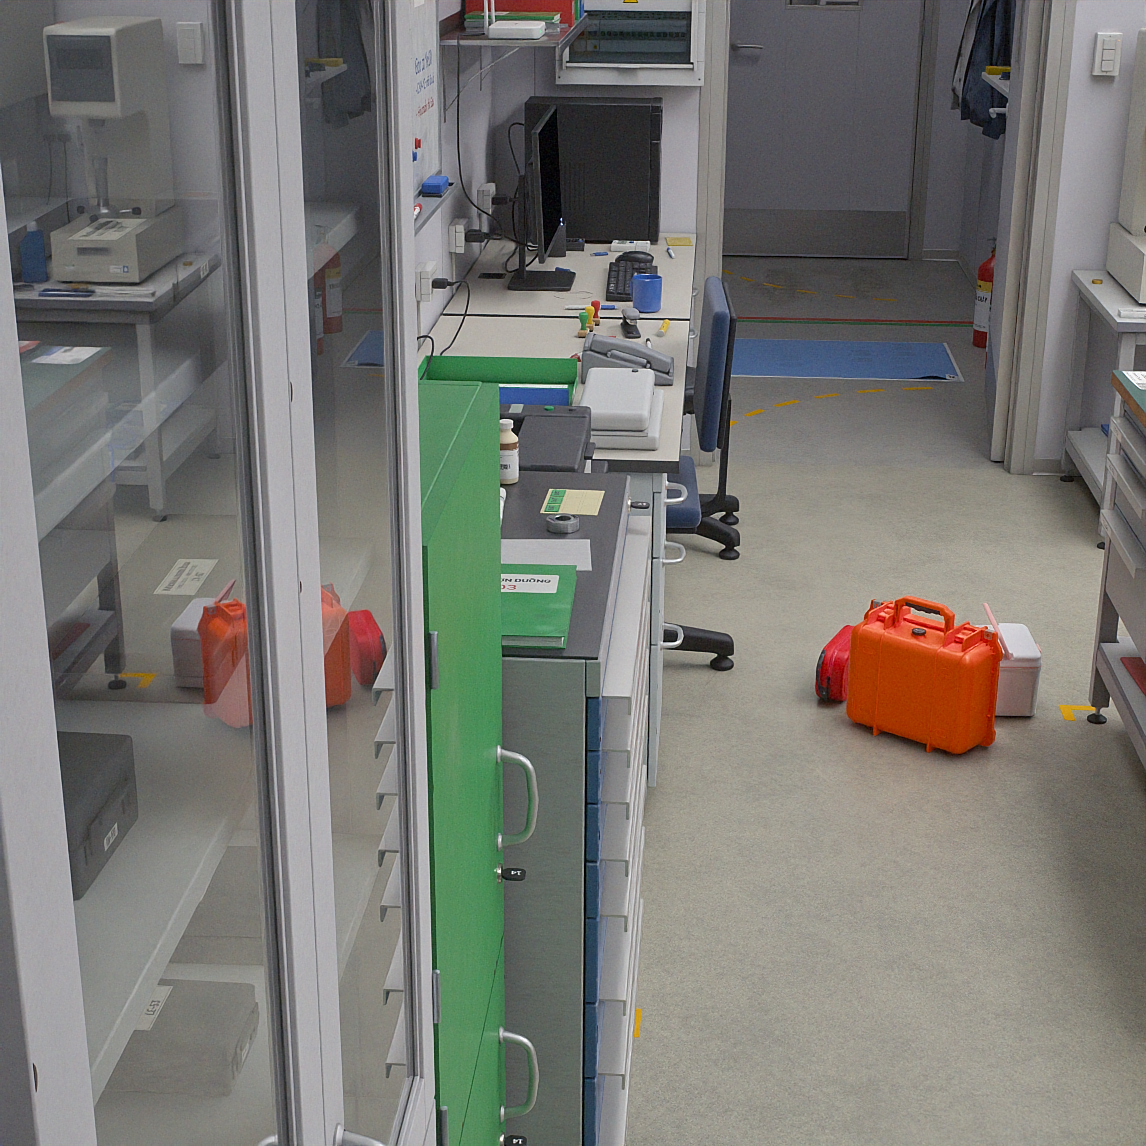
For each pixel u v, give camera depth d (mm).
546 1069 2355
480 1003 2021
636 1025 3139
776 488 5897
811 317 8183
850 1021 3155
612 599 2383
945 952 3359
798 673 4530
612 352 4142
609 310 4811
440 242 4763
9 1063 644
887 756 4106
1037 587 5088
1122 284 5524
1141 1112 2927
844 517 5634
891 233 9377
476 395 1971
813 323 8070
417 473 1465
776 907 3502
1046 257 5806
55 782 659
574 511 2653
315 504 1085
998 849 3716
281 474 996
